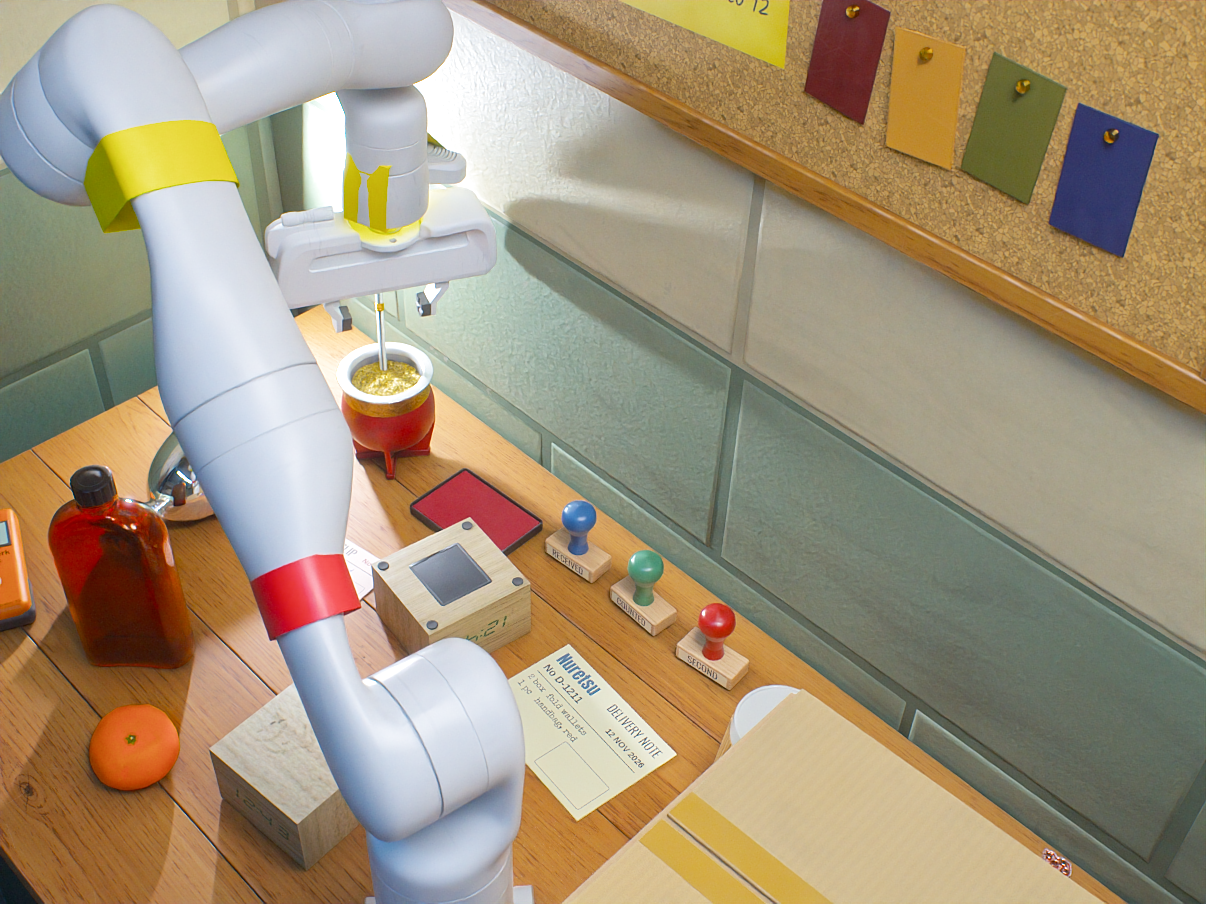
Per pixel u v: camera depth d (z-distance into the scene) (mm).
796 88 965
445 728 813
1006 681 1114
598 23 1076
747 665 1263
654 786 1188
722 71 1007
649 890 865
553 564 1365
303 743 1129
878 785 925
